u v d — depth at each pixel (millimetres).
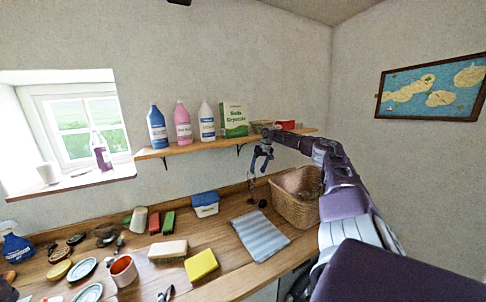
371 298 86
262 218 774
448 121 663
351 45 1023
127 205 800
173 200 893
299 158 1299
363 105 1031
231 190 1050
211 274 507
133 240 669
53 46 526
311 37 1048
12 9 453
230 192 1051
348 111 1144
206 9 726
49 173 649
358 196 227
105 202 747
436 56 660
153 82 715
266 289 605
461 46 584
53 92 723
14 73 515
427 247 791
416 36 710
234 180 1063
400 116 829
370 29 894
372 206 211
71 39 544
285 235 659
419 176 797
